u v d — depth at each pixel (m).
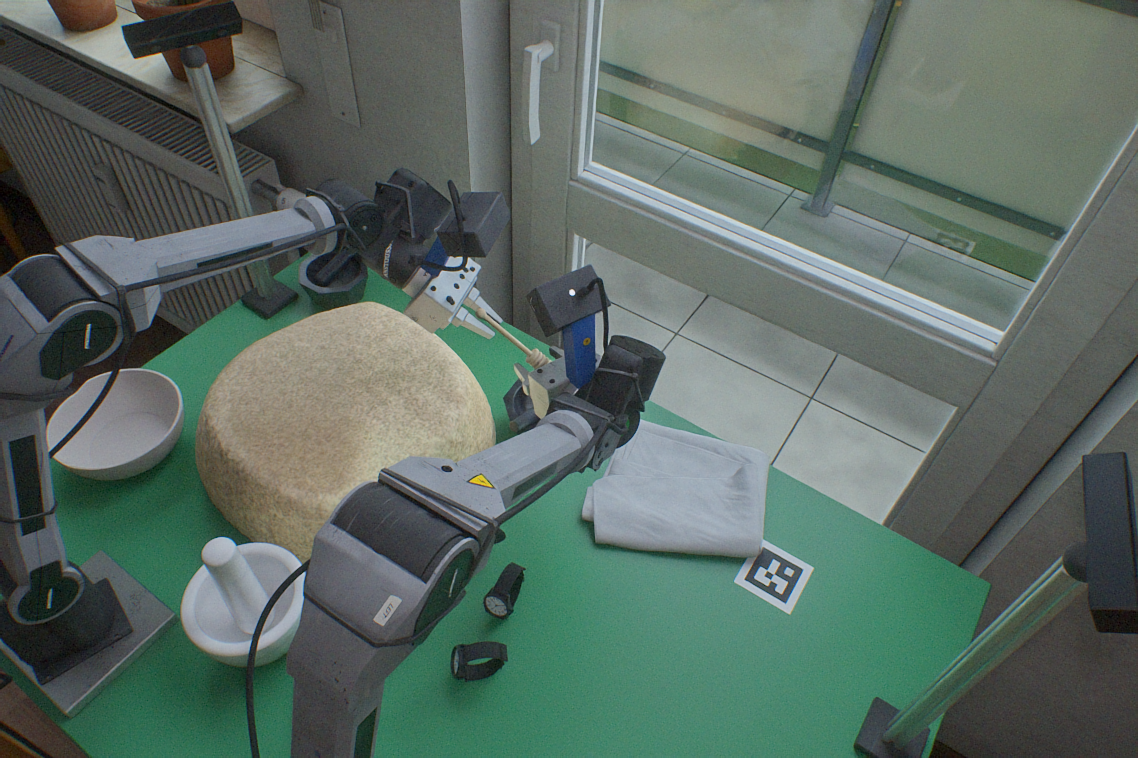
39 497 0.682
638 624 0.890
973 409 1.058
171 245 0.670
